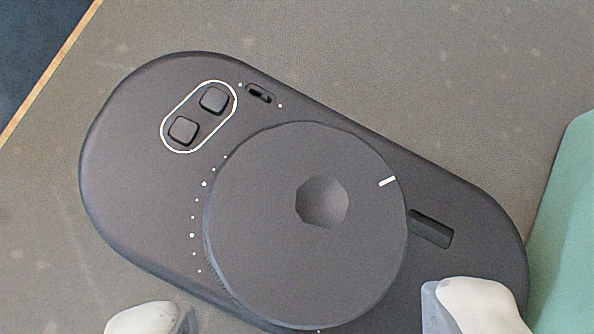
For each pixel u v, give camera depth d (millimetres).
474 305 82
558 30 221
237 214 127
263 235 127
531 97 211
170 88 153
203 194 148
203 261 143
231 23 195
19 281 163
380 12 207
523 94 210
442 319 82
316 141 135
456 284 88
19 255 164
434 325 86
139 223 143
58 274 165
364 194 134
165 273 142
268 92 159
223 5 196
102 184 143
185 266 142
